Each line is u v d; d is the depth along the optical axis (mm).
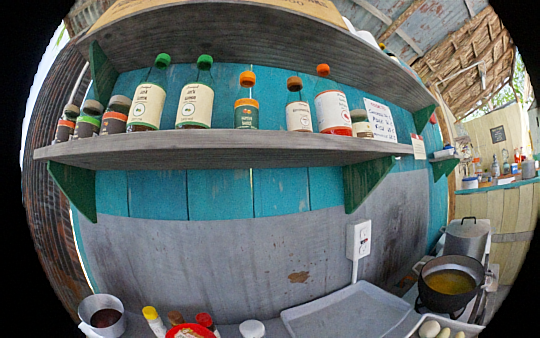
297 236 365
